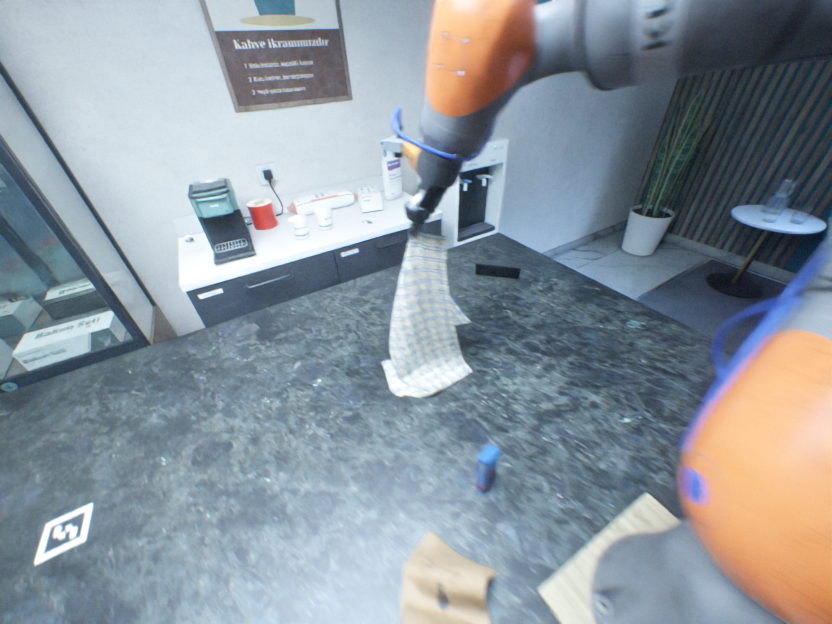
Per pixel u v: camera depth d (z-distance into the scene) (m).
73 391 0.886
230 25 1.179
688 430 0.709
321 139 1.514
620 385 0.811
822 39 0.272
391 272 1.296
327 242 1.292
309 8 1.264
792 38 0.273
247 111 1.327
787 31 0.266
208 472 0.688
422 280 0.702
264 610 0.509
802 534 0.211
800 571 0.212
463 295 1.147
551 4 0.417
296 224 1.276
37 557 0.582
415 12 1.453
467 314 1.062
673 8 0.268
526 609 0.495
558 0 0.410
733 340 1.993
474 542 0.566
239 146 1.371
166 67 1.153
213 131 1.304
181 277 1.129
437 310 0.750
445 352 0.849
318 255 1.290
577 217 2.820
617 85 0.346
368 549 0.565
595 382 0.822
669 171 2.563
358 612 0.502
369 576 0.536
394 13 1.415
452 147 0.470
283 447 0.724
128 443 0.752
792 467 0.218
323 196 1.526
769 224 2.041
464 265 1.311
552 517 0.590
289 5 1.231
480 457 0.570
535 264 1.289
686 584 0.354
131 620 0.508
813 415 0.218
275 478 0.671
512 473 0.655
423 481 0.651
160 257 1.424
